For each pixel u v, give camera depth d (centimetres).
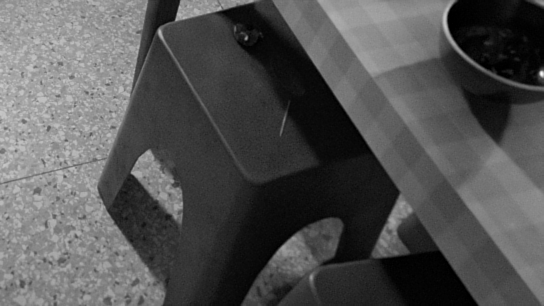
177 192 150.6
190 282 119.2
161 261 141.0
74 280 137.1
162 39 114.0
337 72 78.3
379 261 94.1
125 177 135.2
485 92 69.6
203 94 107.8
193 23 116.6
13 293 134.6
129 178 151.5
